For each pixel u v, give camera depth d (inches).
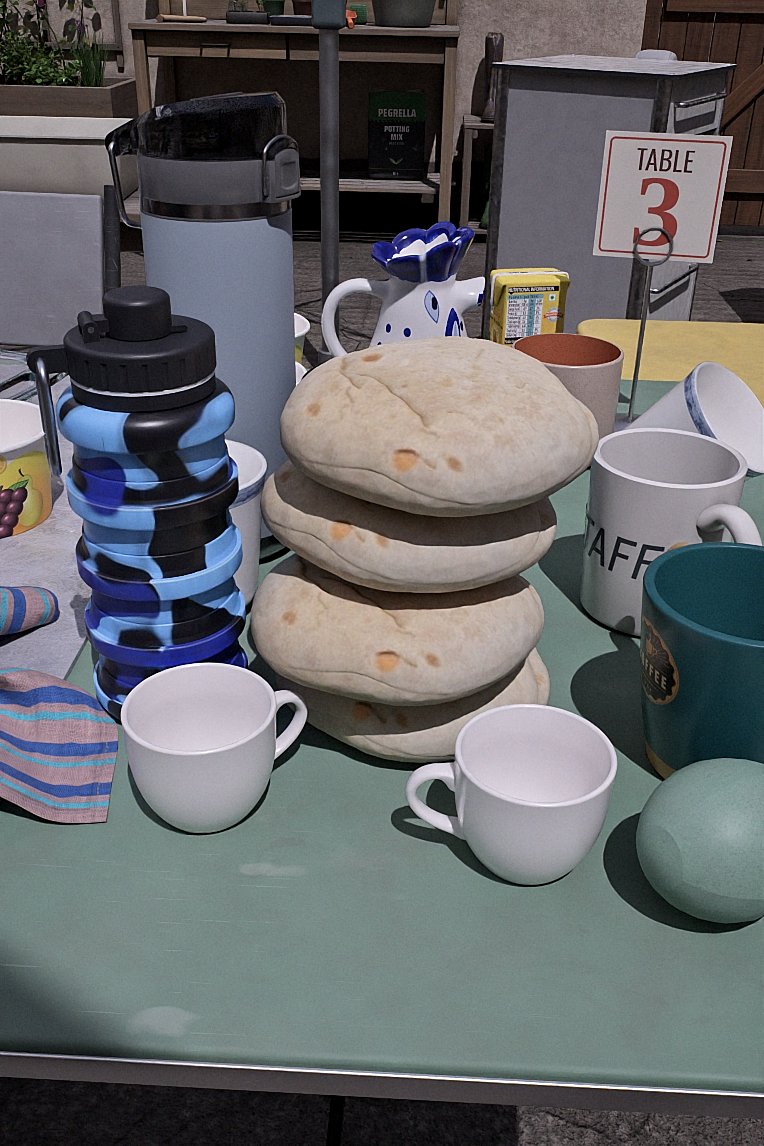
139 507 17.22
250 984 14.75
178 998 14.52
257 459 22.41
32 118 93.71
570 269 98.29
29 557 25.02
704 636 16.32
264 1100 44.47
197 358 16.83
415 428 15.73
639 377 59.54
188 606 18.48
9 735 18.86
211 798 16.43
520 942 15.48
